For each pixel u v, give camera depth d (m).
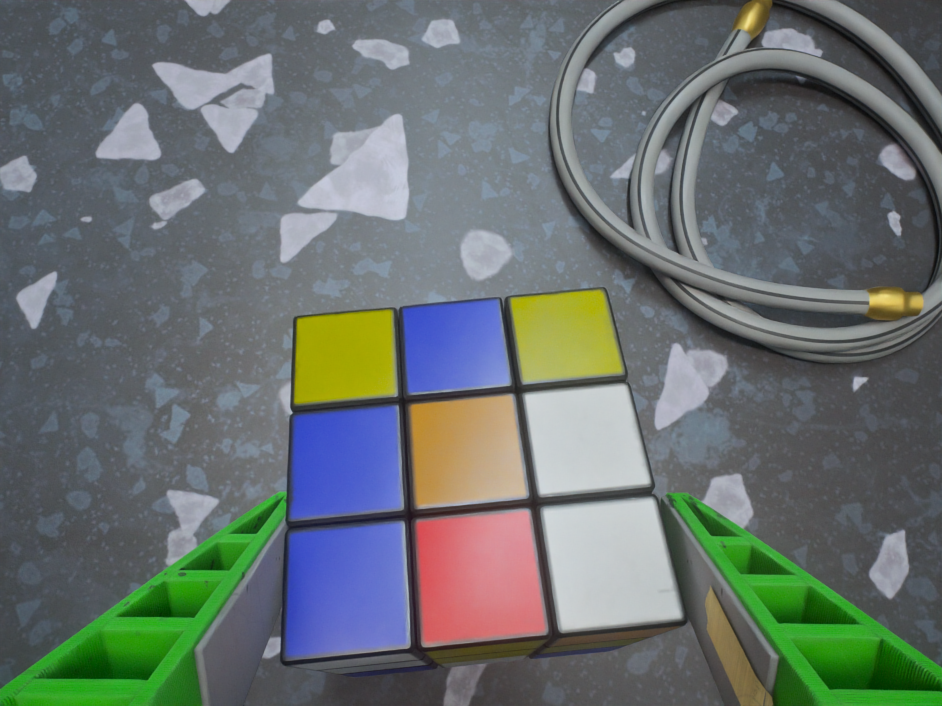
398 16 0.341
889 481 0.297
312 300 0.303
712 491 0.292
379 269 0.308
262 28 0.335
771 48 0.324
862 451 0.300
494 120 0.330
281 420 0.289
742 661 0.090
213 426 0.287
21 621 0.265
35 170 0.310
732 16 0.352
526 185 0.322
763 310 0.313
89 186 0.310
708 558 0.107
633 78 0.340
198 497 0.280
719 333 0.309
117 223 0.306
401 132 0.325
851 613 0.089
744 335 0.293
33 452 0.280
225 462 0.284
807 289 0.290
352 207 0.315
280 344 0.297
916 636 0.282
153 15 0.333
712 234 0.321
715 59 0.336
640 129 0.333
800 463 0.297
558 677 0.270
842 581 0.285
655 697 0.271
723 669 0.098
